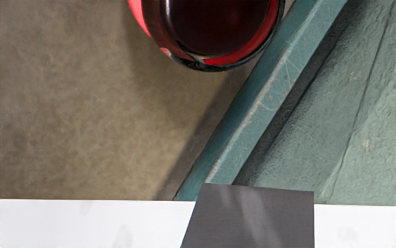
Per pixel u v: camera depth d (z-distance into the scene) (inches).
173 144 13.58
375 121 15.29
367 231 3.34
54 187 13.03
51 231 3.11
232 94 13.58
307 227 3.19
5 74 11.77
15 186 12.72
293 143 16.90
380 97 15.39
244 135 13.49
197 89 13.25
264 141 18.01
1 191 12.67
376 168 14.91
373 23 16.16
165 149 13.56
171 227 3.21
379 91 15.46
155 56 12.64
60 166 12.89
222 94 13.50
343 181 15.45
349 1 17.27
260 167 17.49
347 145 15.67
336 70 16.58
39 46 11.78
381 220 3.43
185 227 3.22
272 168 17.17
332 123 16.18
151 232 3.17
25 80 11.94
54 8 11.60
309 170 16.27
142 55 12.54
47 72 12.02
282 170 16.90
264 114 13.45
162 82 12.91
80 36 11.97
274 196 3.45
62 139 12.67
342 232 3.31
